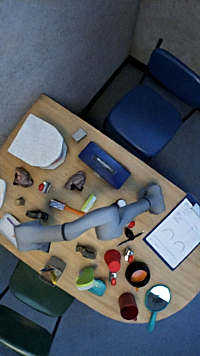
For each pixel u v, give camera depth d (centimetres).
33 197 80.9
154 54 86.1
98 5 71.8
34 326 88.6
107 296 78.7
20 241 43.6
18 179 76.3
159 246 80.6
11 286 101.7
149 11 105.0
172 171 160.0
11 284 101.8
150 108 112.1
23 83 68.7
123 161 83.3
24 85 70.0
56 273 78.4
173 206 82.5
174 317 150.6
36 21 52.2
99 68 122.9
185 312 151.2
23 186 79.0
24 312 146.9
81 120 84.0
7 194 80.6
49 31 60.4
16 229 43.8
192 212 82.2
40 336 83.4
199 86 82.4
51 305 101.7
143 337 148.4
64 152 80.7
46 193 81.2
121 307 70.1
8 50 51.4
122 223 44.2
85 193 81.7
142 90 112.9
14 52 54.0
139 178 82.9
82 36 79.9
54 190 81.4
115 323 148.8
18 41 52.2
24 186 78.4
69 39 73.6
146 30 121.1
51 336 87.9
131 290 79.2
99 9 74.6
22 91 71.4
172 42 117.5
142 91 112.8
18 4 42.8
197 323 150.6
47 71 76.8
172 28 107.1
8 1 40.1
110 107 162.4
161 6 97.1
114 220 41.1
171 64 83.7
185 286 80.0
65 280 78.7
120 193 82.2
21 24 48.4
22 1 43.2
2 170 81.3
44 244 63.5
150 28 117.4
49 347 79.1
